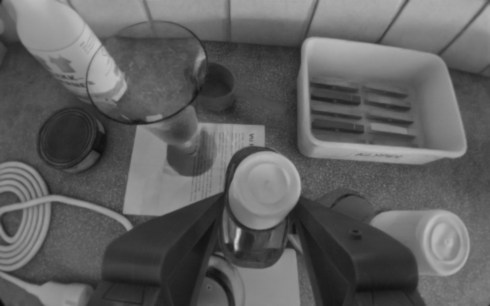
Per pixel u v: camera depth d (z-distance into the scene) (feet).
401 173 1.080
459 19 0.978
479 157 1.124
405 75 1.163
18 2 0.594
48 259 0.902
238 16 1.119
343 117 1.133
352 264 0.217
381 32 1.151
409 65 1.096
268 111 1.151
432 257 0.312
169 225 0.292
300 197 0.426
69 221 0.956
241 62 1.232
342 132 1.109
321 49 1.061
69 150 0.952
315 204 0.383
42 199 0.929
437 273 0.308
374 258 0.217
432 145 1.064
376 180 1.065
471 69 1.284
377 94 1.196
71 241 0.932
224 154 1.073
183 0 1.044
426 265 0.313
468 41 1.090
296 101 1.174
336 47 1.043
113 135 1.083
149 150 1.065
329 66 1.156
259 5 1.054
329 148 0.881
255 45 1.270
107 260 0.224
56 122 0.986
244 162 0.340
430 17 1.005
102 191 1.003
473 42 1.088
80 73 0.873
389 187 1.057
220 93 1.160
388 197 1.043
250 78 1.205
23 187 0.966
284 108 1.018
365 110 1.163
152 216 0.981
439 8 0.950
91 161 0.996
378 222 0.435
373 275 0.209
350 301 0.219
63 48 0.752
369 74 1.184
